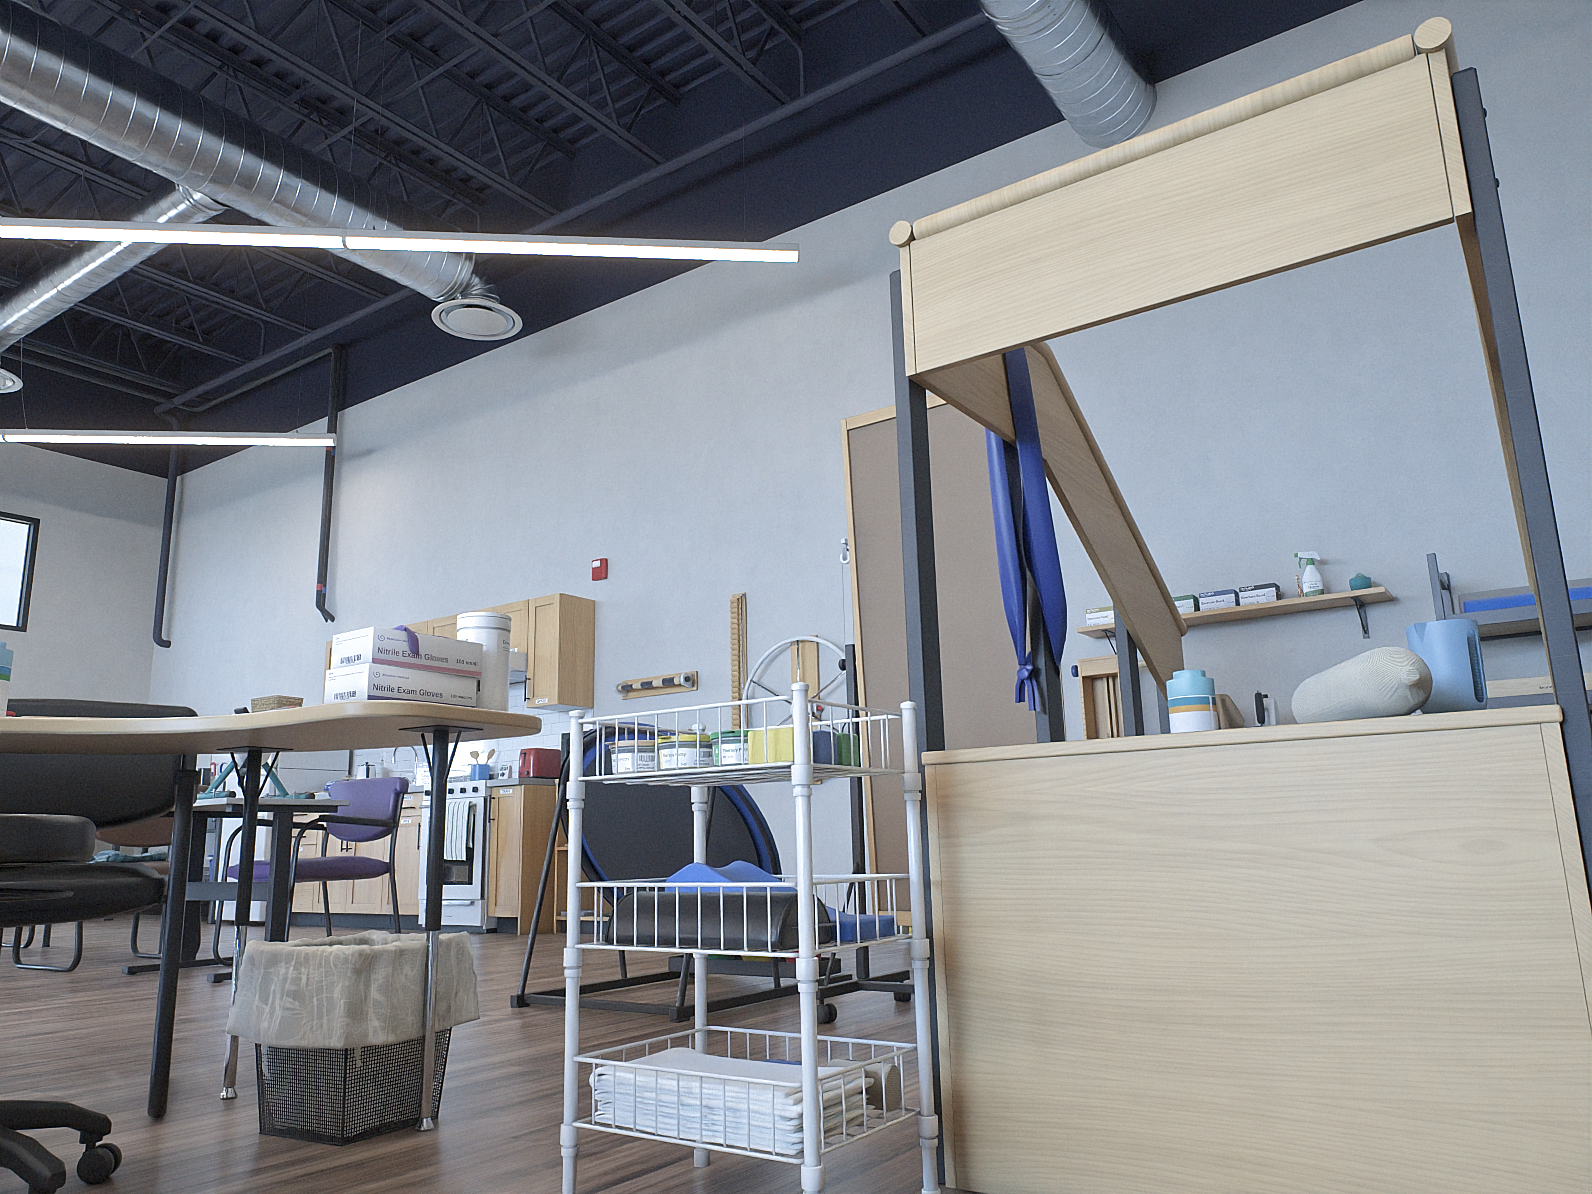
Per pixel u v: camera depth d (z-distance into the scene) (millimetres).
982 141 6264
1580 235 4520
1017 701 2164
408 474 8923
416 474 8861
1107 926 1498
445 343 8917
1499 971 1242
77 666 10330
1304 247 1491
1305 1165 1320
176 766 2647
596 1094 1527
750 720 6555
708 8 6987
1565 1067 1195
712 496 7009
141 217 6462
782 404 6799
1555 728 1248
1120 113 5547
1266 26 5419
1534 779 1252
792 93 7165
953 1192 1557
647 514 7312
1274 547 5011
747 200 7244
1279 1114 1345
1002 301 1746
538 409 8122
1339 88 1498
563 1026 3111
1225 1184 1366
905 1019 3084
